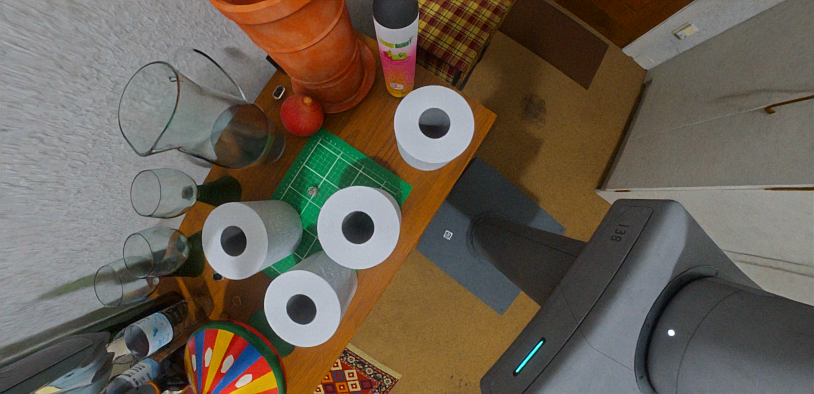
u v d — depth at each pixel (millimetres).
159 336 233
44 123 148
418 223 353
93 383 116
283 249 296
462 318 1036
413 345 1027
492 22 427
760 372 101
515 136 1093
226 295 345
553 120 1099
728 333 115
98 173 202
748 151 486
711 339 120
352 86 335
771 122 471
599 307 176
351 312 344
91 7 139
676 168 688
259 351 233
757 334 107
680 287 164
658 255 166
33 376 81
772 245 551
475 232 727
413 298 1043
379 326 1033
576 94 1108
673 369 133
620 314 163
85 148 180
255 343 236
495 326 1033
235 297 341
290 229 311
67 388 108
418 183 357
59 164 166
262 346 238
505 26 1128
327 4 188
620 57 1125
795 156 410
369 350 1025
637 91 1112
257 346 235
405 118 267
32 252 180
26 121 141
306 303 292
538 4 1139
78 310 242
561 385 160
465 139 265
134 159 238
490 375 222
